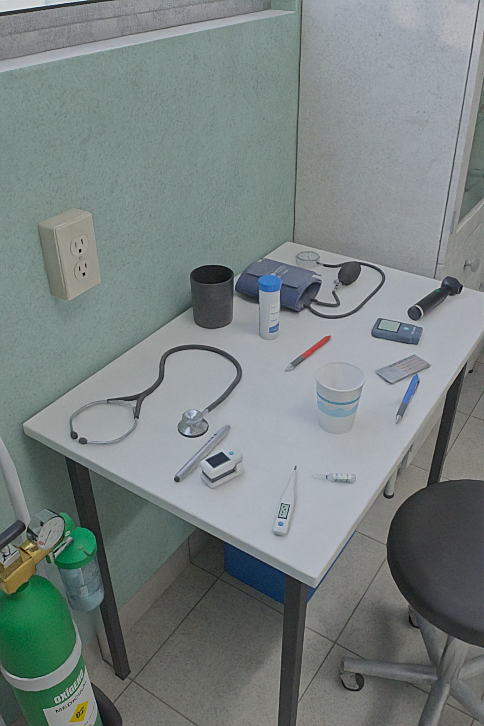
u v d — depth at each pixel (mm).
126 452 946
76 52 901
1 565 793
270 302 1148
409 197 1384
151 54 1005
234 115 1242
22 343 971
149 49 998
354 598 1596
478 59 1176
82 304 1054
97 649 1432
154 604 1588
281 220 1531
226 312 1215
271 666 1450
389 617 1549
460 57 1191
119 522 1349
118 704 1379
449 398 1439
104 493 1271
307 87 1394
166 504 872
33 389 1021
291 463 923
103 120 966
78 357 1086
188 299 1307
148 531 1462
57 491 1148
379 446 950
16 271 918
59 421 1007
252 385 1079
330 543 803
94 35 972
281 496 858
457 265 1527
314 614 1560
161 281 1213
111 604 1278
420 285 1365
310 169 1488
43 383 1035
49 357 1029
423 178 1346
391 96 1300
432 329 1218
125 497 1338
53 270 954
